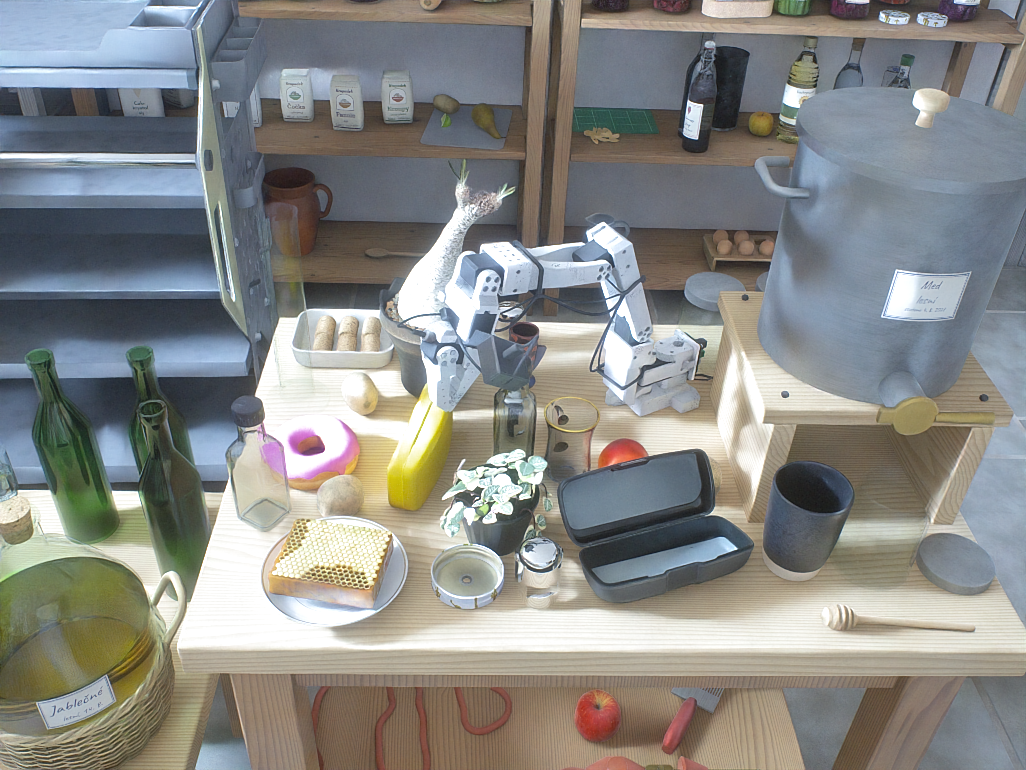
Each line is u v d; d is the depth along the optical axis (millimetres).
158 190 1724
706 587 939
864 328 884
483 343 899
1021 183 792
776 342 966
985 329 2801
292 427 1054
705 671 897
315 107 2658
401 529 987
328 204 2696
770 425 940
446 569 943
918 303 856
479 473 943
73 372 1862
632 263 995
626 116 2683
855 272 860
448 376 956
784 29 2286
